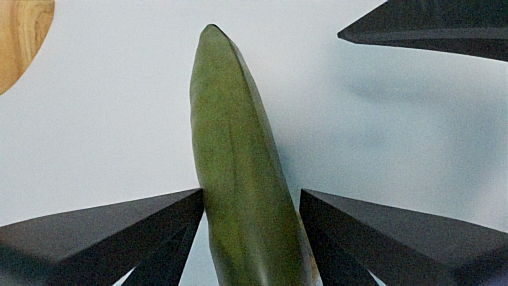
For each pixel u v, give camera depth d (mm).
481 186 148
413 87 167
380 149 160
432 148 157
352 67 173
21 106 192
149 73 185
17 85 198
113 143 175
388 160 158
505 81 162
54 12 213
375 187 156
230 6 192
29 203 171
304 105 170
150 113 178
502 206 144
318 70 175
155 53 188
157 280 65
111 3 205
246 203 88
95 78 189
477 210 145
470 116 159
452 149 156
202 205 100
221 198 92
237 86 117
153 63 186
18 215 170
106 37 197
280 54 179
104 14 203
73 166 174
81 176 172
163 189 165
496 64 166
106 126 179
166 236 66
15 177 177
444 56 170
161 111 177
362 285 65
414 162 157
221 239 85
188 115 175
